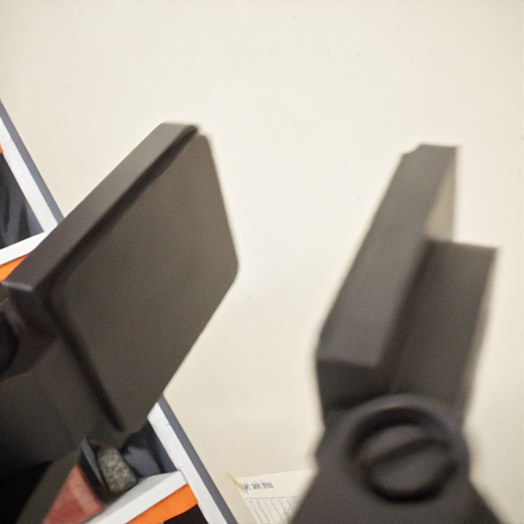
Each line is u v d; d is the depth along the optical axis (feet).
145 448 5.031
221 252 0.346
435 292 0.233
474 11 1.275
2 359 0.233
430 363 0.209
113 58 2.669
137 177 0.277
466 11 1.290
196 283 0.326
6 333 0.236
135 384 0.288
